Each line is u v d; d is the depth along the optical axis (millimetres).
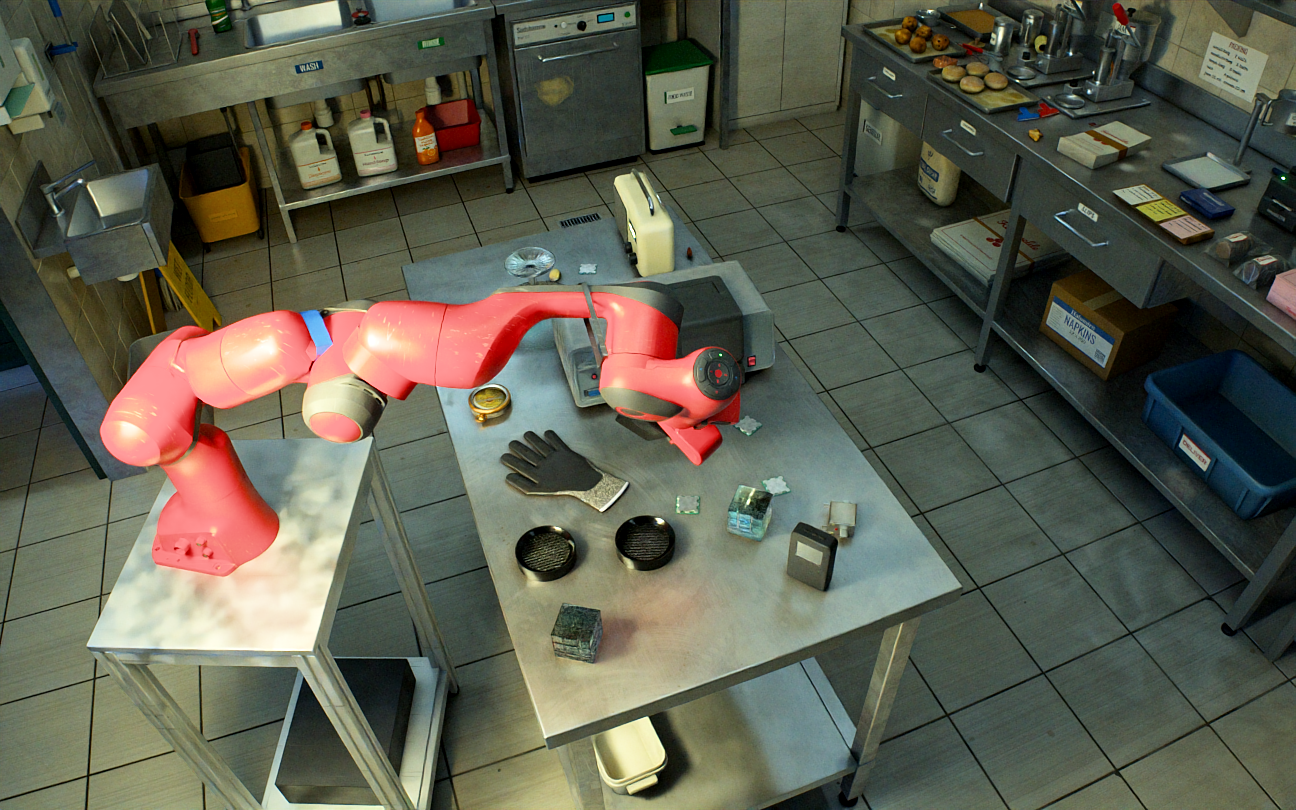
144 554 1501
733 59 4365
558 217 4038
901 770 2095
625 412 1217
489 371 1170
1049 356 2848
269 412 3136
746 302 1772
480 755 2166
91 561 2646
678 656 1356
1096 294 2760
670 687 1317
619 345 1189
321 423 1163
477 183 4308
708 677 1327
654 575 1471
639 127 4215
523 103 3937
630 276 2107
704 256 2159
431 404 3138
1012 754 2107
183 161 4158
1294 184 2156
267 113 4168
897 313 3431
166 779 2118
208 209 3791
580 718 1283
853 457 1652
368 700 2014
